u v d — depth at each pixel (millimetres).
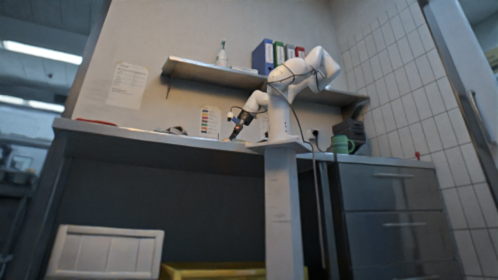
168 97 2042
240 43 2548
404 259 1374
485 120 1701
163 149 1345
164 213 1648
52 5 4588
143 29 2253
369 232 1386
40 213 974
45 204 994
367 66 2573
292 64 1376
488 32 3746
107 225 1511
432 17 2190
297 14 3035
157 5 2423
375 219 1437
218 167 1674
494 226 1414
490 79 1739
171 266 1392
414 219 1521
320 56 1495
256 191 1921
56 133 1188
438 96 1905
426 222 1538
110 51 2054
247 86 2235
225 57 2186
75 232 1083
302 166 1633
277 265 983
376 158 1635
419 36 2169
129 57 2087
